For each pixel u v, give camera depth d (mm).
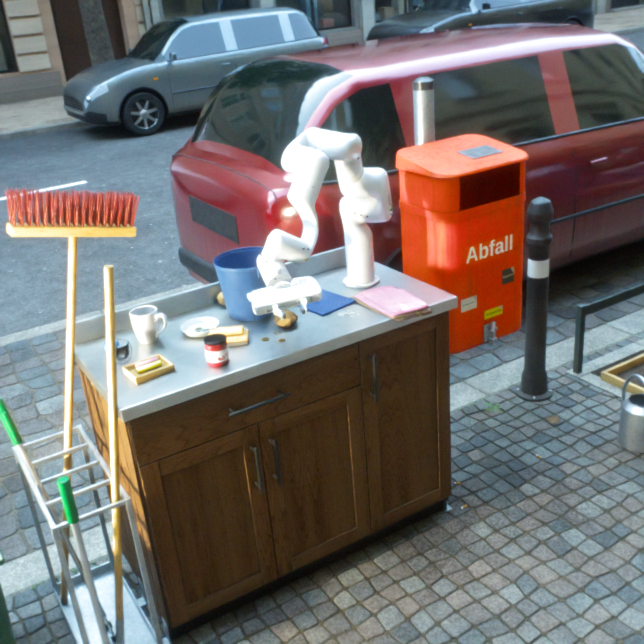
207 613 2536
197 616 2439
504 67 4045
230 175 3945
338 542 2654
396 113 3743
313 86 3739
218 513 2360
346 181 2488
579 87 4278
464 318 2890
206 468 2284
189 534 2330
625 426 3193
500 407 3580
